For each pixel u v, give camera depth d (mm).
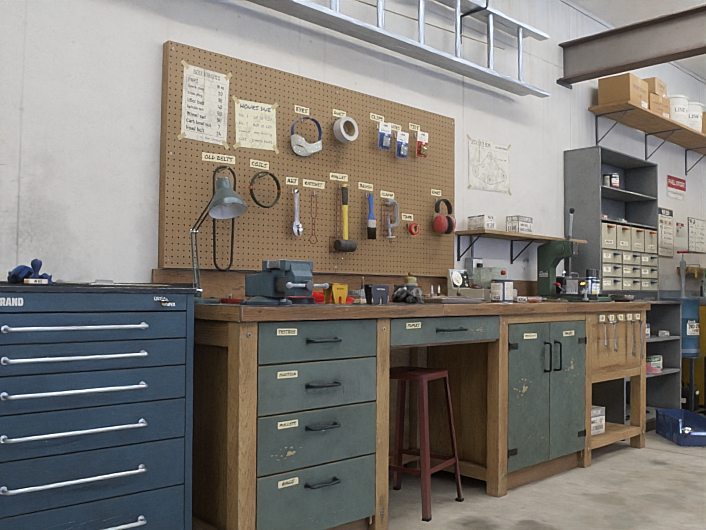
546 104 4669
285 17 3162
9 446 1837
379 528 2652
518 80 4139
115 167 2598
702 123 6023
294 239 3108
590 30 5115
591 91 5102
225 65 2875
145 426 2108
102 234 2560
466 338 3036
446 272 3828
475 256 4098
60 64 2461
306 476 2412
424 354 3605
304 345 2417
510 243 4346
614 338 3895
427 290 3751
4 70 2329
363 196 3405
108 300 2038
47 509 1910
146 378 2114
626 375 4080
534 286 4466
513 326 3282
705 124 6006
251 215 2952
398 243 3570
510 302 3473
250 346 2263
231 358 2269
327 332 2490
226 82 2876
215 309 2330
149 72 2698
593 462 3858
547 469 3542
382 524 2663
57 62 2453
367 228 3363
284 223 3072
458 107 4015
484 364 3353
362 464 2596
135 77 2658
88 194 2526
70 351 1956
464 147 4046
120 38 2617
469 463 3349
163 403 2151
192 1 2833
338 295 2648
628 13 5118
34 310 1892
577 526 2789
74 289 1964
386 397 2690
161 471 2141
